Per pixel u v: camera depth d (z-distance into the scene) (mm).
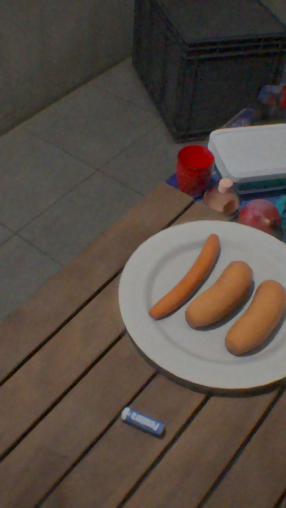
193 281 742
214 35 1846
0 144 2068
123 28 2364
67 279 764
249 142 1136
